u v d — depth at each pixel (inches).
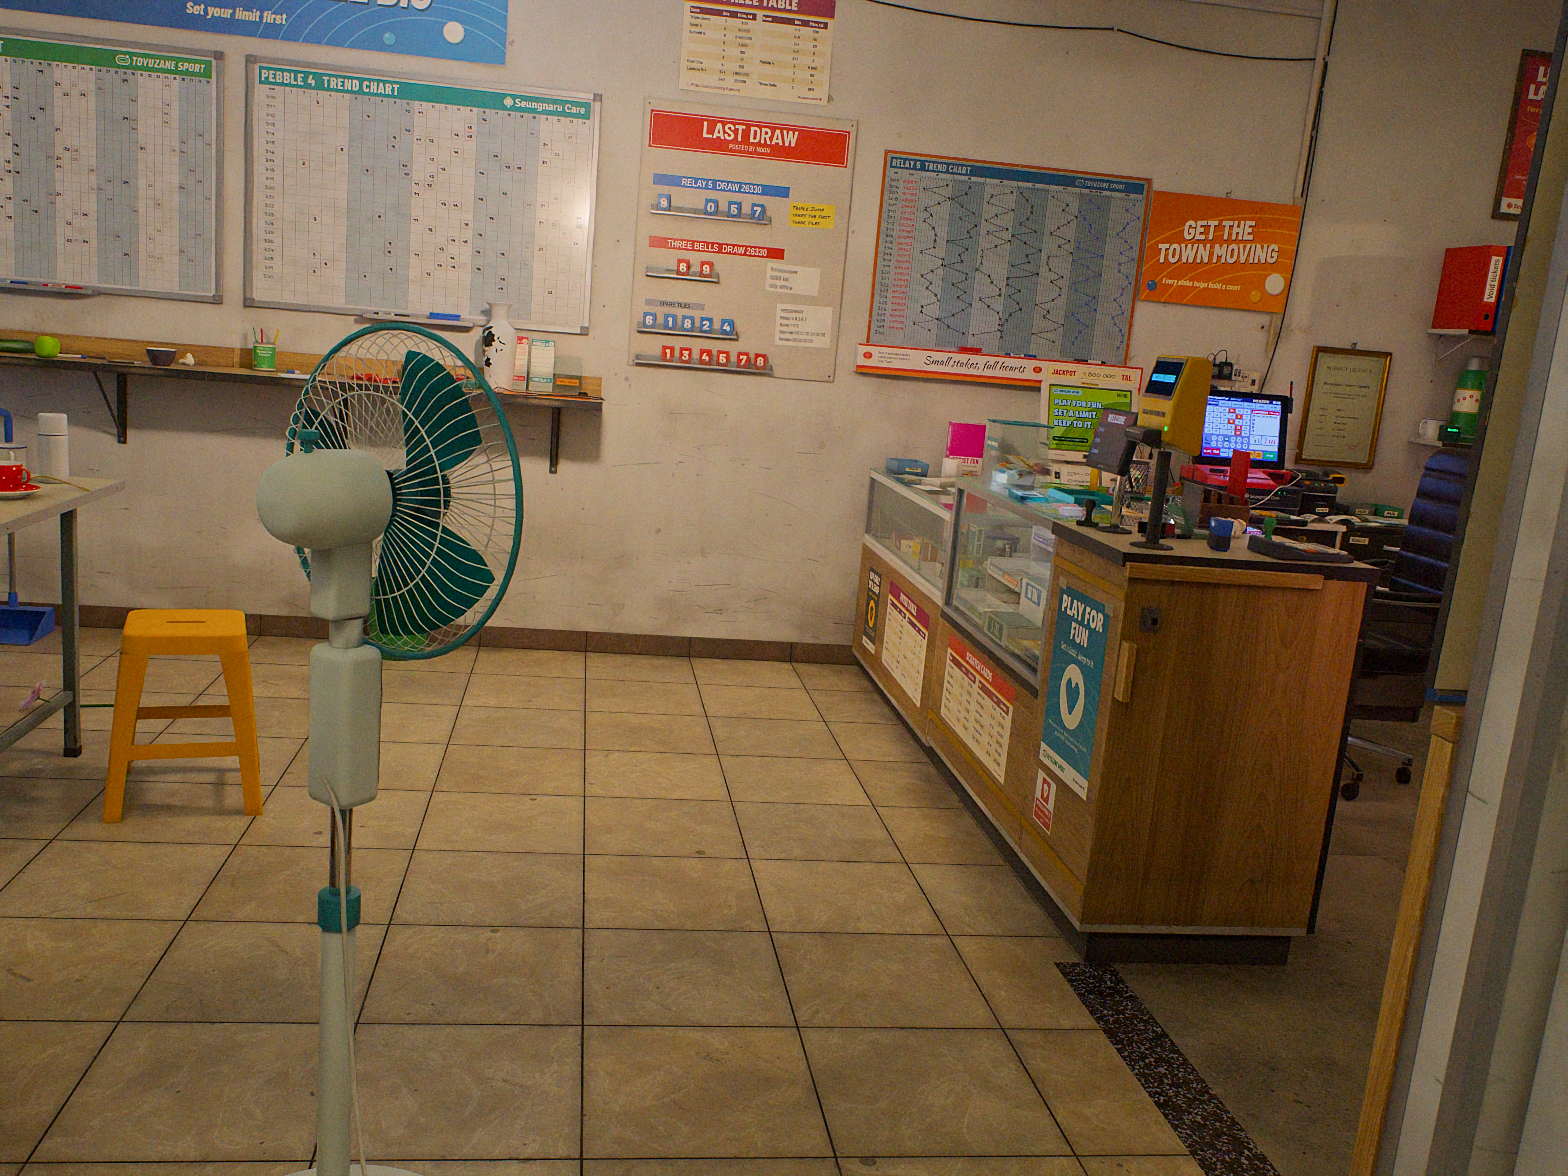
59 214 180.60
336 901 65.06
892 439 203.17
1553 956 63.37
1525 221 62.21
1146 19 195.55
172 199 182.12
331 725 63.04
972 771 143.51
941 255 198.18
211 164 181.89
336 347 65.41
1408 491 216.50
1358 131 203.26
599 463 197.90
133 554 191.52
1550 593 60.13
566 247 190.39
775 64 189.67
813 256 195.64
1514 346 63.34
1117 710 108.36
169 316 185.70
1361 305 208.98
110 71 177.91
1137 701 108.44
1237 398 198.13
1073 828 114.44
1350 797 163.31
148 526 191.02
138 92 178.88
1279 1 197.64
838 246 195.84
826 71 190.71
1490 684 63.79
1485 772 63.78
